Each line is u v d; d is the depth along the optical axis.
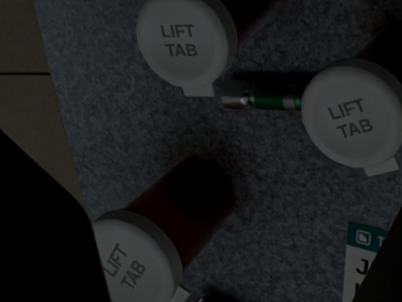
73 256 0.064
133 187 0.496
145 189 0.492
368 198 0.430
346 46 0.402
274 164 0.447
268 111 0.435
